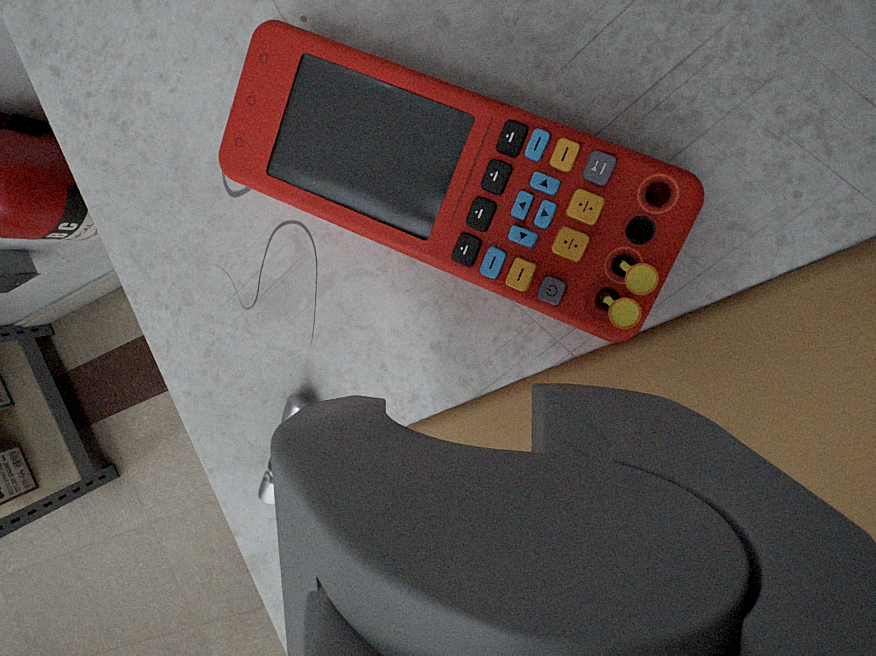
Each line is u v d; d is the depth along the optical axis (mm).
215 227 253
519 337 228
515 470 82
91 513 1464
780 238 200
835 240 196
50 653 1576
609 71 205
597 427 119
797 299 201
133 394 1376
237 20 236
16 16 262
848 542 62
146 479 1405
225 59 240
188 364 267
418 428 243
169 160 254
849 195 193
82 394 1413
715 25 195
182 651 1459
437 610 54
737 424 212
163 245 261
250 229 249
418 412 243
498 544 63
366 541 64
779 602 52
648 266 183
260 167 212
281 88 205
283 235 246
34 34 261
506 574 58
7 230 537
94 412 1413
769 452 211
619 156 182
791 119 194
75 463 1326
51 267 1050
